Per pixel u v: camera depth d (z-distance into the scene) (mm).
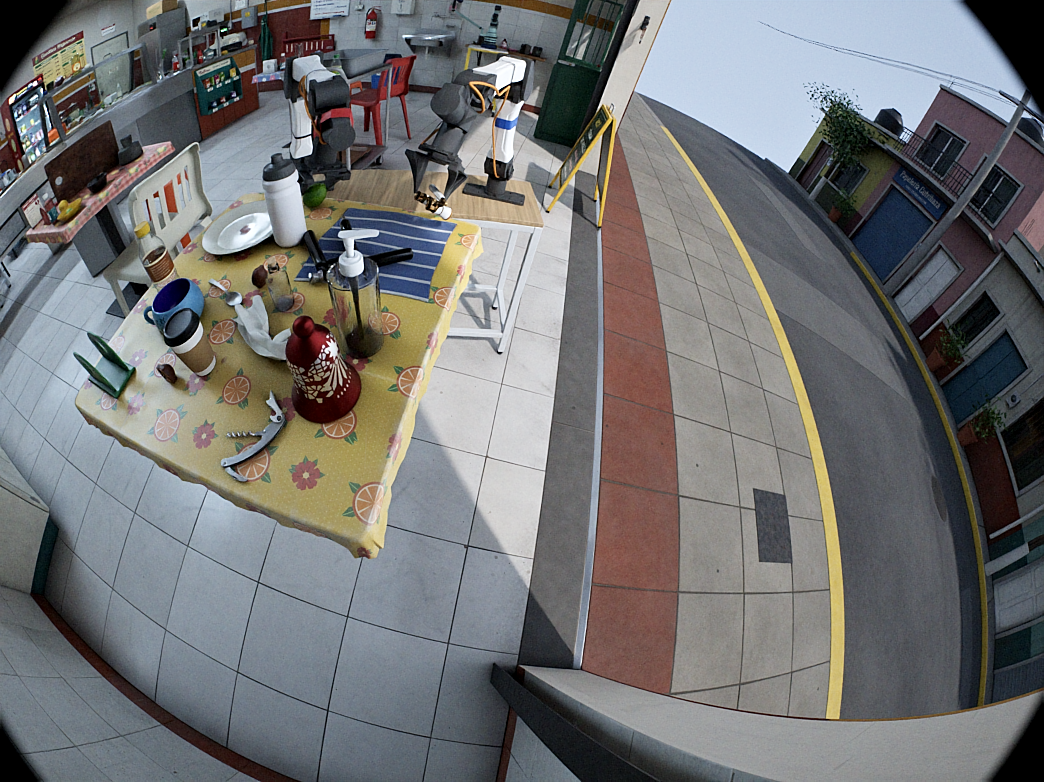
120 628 597
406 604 994
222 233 597
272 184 481
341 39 2821
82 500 731
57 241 511
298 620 876
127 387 388
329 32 2696
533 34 2833
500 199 1022
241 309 488
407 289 617
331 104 487
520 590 1095
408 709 823
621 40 1820
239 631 791
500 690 785
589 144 1870
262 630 821
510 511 1225
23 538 389
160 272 437
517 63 590
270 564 935
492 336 1445
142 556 768
